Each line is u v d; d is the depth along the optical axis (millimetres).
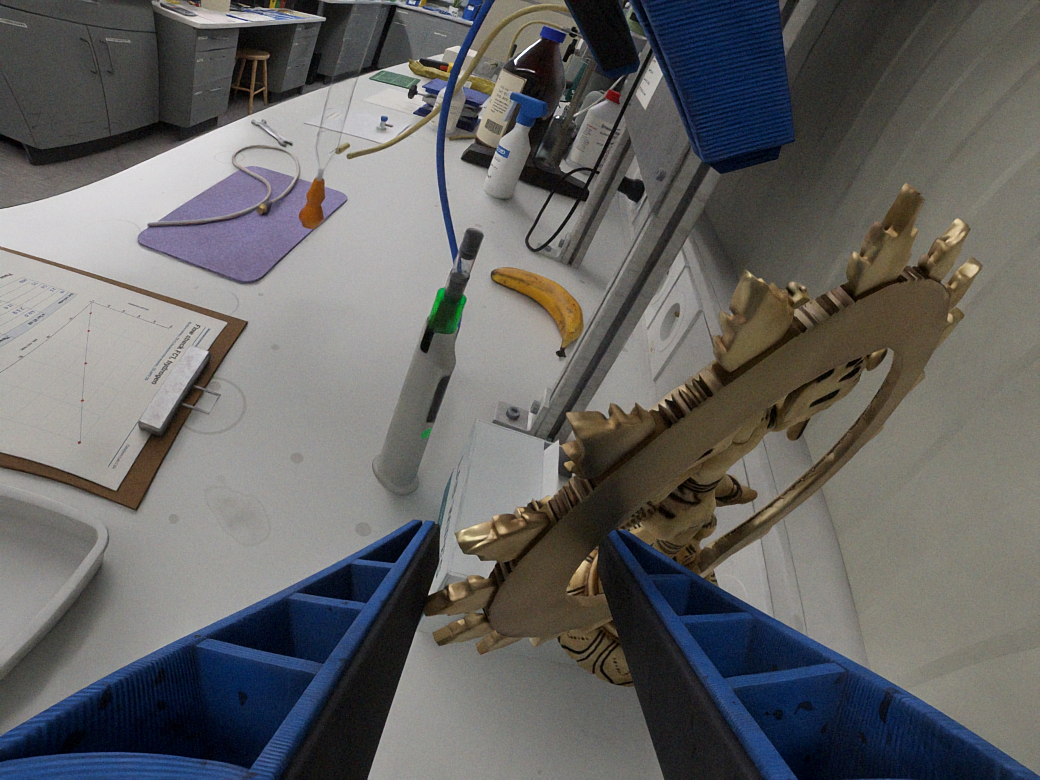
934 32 292
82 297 406
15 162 1950
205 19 2325
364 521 382
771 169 505
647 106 531
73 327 379
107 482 304
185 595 282
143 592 270
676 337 475
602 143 1188
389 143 573
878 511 241
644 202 786
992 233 211
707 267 495
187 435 367
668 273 567
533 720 314
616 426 57
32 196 1823
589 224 780
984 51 250
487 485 341
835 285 346
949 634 172
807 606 219
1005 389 184
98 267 447
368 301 574
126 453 326
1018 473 169
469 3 4811
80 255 448
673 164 348
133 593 266
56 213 479
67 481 291
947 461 205
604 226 1011
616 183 727
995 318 198
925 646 180
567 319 650
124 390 362
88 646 236
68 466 297
